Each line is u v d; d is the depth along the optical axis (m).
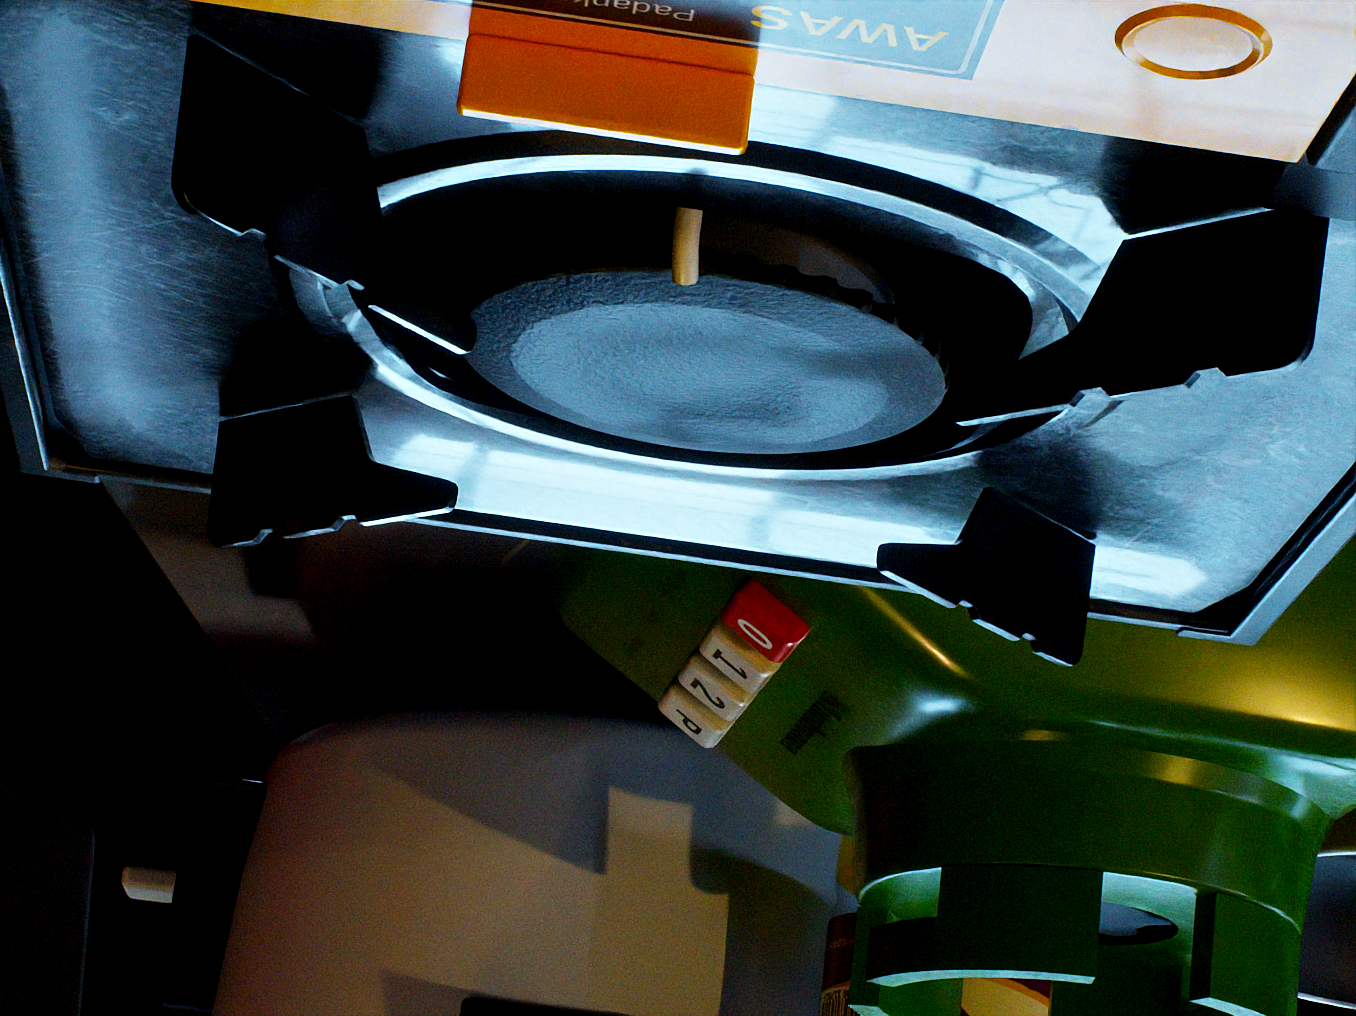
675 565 0.885
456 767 1.112
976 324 0.722
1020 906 0.850
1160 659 0.838
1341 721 0.843
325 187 0.565
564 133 0.568
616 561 0.912
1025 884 0.851
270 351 0.679
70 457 0.747
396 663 1.185
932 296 0.710
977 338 0.729
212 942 1.166
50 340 0.680
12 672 1.594
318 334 0.660
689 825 1.100
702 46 0.500
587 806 1.098
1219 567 0.728
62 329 0.675
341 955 1.103
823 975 1.053
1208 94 0.495
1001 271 0.594
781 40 0.494
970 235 0.581
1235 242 0.564
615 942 1.082
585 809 1.098
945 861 0.864
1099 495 0.700
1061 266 0.590
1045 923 0.847
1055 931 0.846
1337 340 0.611
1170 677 0.838
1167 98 0.498
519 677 1.148
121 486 1.039
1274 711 0.840
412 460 0.730
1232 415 0.651
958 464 0.686
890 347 0.613
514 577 1.078
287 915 1.128
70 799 1.572
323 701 1.243
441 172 0.583
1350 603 0.847
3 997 0.072
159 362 0.693
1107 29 0.480
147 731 1.579
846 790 0.931
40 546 1.614
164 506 1.053
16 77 0.568
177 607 1.598
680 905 1.090
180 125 0.544
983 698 0.836
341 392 0.696
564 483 0.733
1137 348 0.570
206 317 0.666
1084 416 0.653
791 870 1.109
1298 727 0.842
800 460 0.698
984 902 0.854
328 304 0.646
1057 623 0.712
